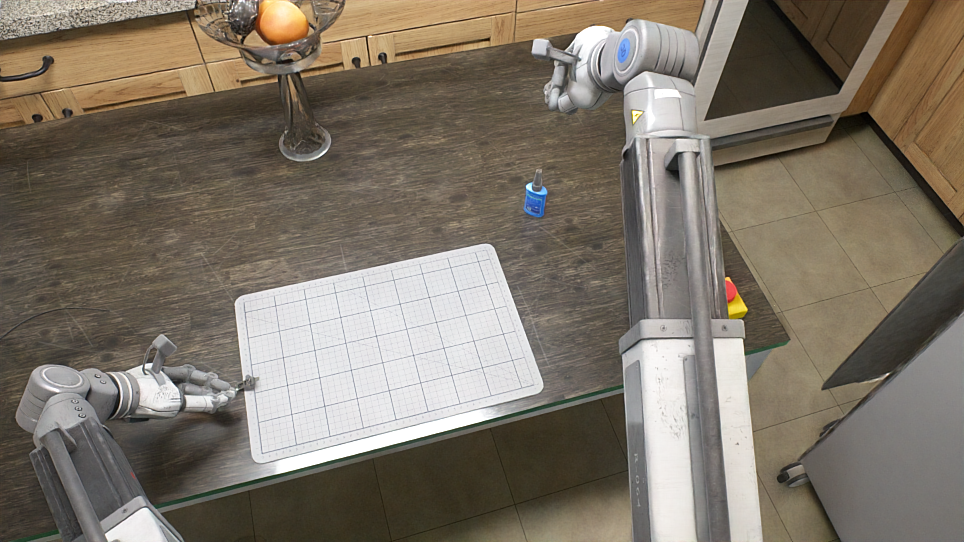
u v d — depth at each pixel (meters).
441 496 1.748
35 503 1.004
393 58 1.666
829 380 1.596
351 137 1.423
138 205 1.311
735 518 0.550
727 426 0.569
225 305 1.197
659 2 1.766
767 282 2.136
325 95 1.489
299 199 1.330
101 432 0.759
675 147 0.605
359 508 1.725
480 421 1.098
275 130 1.428
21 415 0.818
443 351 1.159
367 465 1.785
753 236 2.233
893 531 1.439
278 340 1.160
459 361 1.150
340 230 1.293
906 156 2.299
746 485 0.557
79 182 1.337
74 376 0.846
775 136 2.231
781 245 2.216
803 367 1.979
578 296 1.230
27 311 1.178
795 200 2.322
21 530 0.982
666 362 0.582
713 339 0.588
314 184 1.352
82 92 1.495
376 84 1.512
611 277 1.254
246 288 1.217
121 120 1.431
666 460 0.560
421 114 1.466
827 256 2.198
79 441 0.744
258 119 1.444
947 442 1.251
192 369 1.032
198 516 1.701
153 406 0.923
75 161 1.366
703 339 0.558
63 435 0.722
